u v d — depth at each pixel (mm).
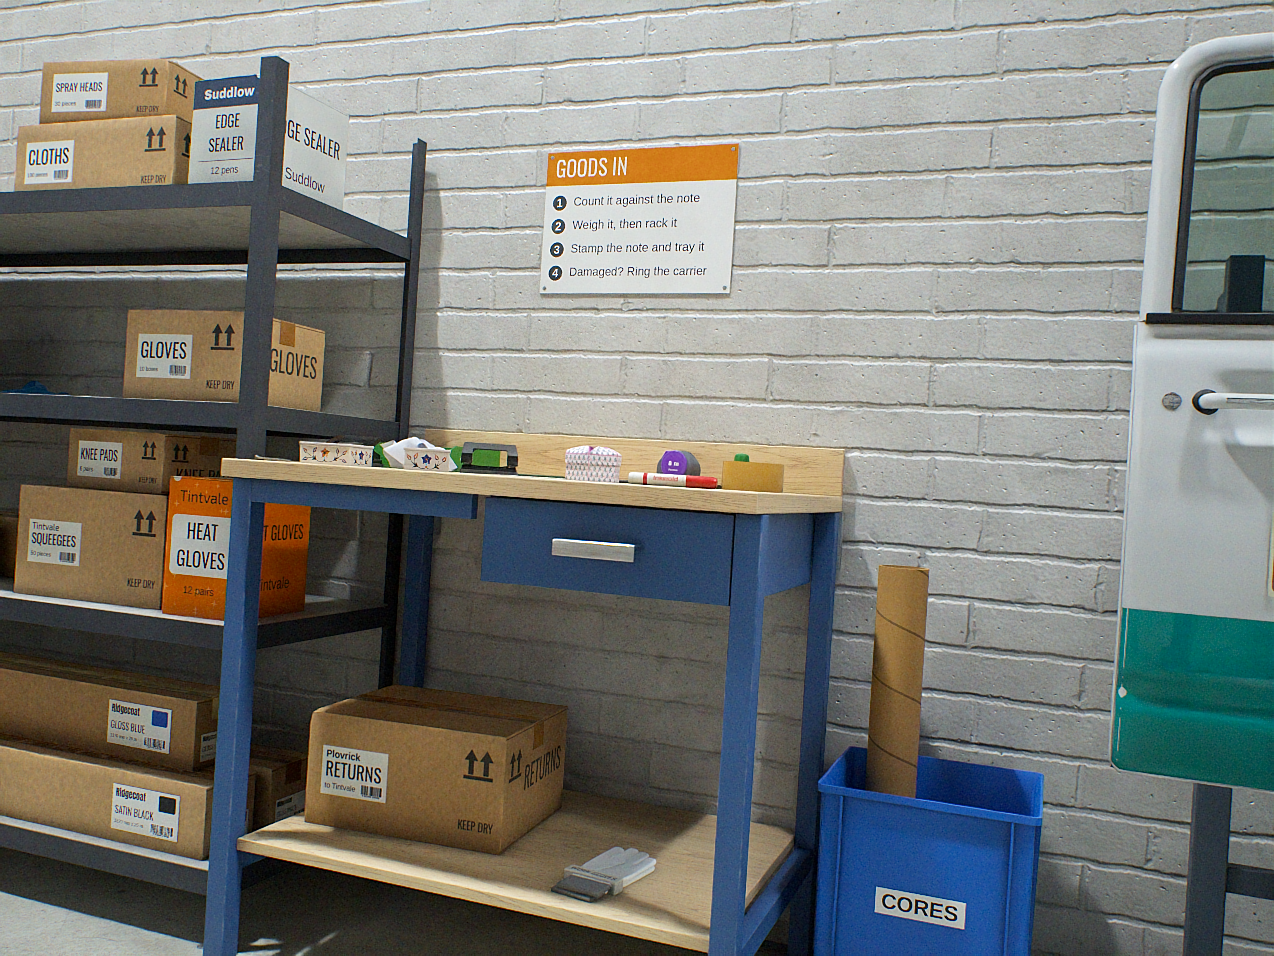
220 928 1839
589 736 2273
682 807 2199
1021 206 2002
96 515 2155
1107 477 1940
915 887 1708
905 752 1880
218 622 1998
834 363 2115
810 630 2058
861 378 2096
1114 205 1947
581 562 1625
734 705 1539
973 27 2039
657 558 1584
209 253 2617
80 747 2212
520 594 2337
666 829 2047
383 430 2334
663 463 2106
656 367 2242
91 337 2774
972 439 2022
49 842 2098
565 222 2317
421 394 2434
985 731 2002
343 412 2504
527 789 1955
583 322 2301
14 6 2896
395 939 2055
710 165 2208
